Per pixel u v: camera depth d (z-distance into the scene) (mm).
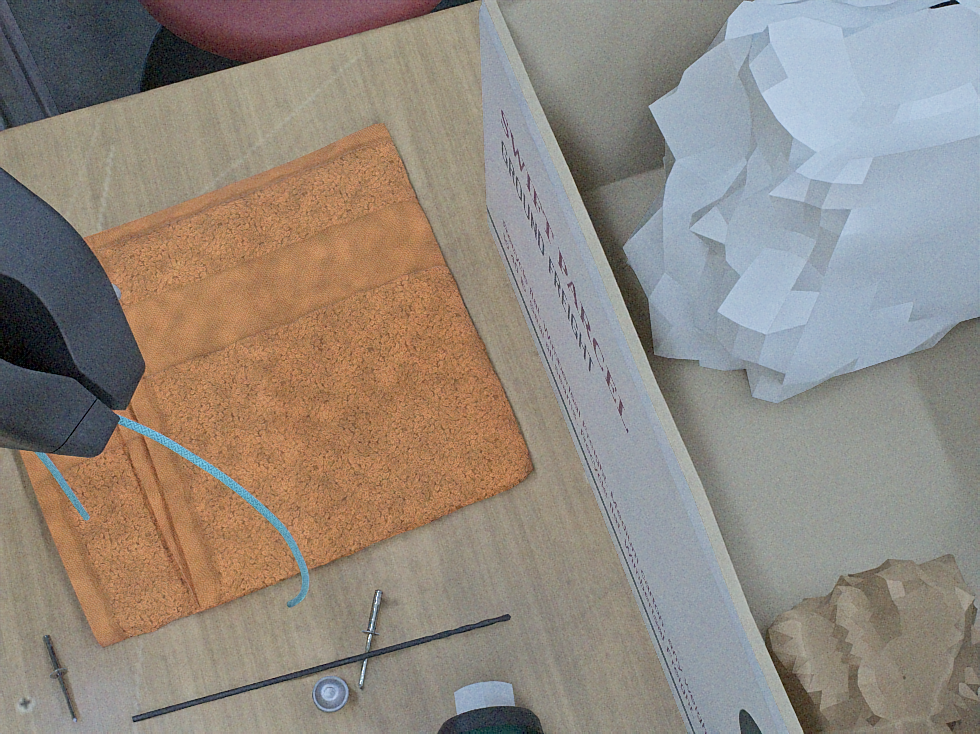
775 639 654
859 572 698
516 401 733
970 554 700
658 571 626
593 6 634
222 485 706
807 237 624
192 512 702
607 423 630
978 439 719
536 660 691
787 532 705
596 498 713
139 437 718
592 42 656
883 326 689
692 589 574
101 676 691
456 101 788
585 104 696
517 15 622
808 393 728
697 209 647
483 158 777
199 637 697
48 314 507
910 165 571
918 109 587
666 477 556
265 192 759
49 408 510
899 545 702
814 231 615
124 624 690
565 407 716
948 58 577
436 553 708
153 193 773
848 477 714
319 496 704
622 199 764
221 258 745
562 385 705
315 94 791
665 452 547
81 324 516
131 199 772
